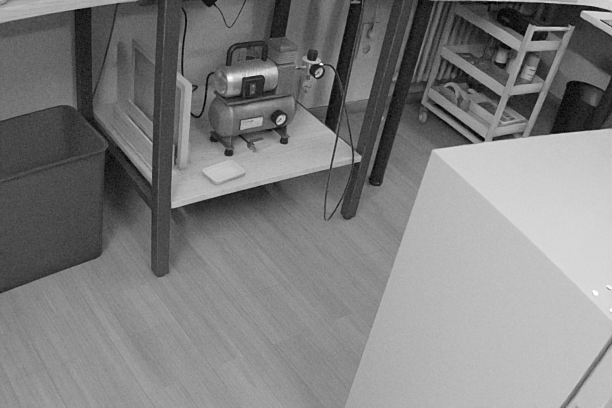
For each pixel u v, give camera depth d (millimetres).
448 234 1027
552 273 876
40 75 1844
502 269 954
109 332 1769
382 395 1346
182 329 1823
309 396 1761
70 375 1658
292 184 2346
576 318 866
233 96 1803
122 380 1680
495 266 964
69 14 1750
